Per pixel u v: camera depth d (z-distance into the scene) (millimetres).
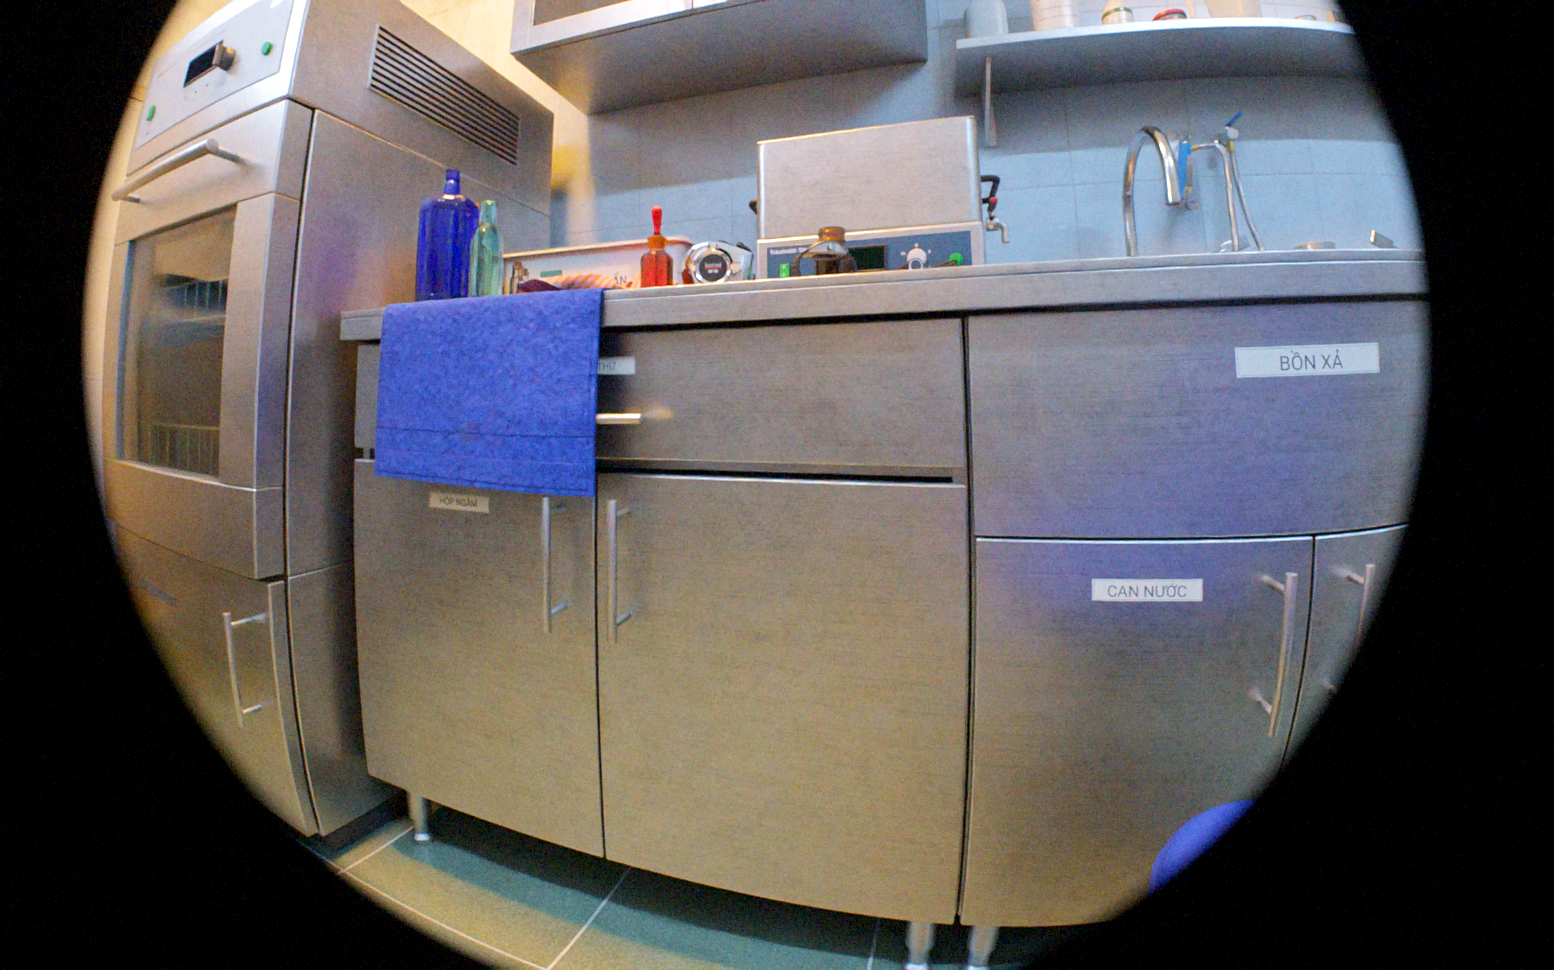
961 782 581
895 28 1162
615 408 736
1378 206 979
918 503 622
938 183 835
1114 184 1147
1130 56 1054
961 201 824
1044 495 586
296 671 763
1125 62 1076
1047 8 1084
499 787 743
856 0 1075
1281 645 471
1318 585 497
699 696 673
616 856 685
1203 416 548
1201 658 525
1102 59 1072
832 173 882
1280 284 510
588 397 697
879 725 611
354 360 909
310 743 761
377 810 870
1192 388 553
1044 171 1190
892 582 622
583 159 1522
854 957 657
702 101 1435
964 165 827
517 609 755
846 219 870
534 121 1380
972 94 1234
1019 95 1216
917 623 611
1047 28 1083
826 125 1336
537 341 730
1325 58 955
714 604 677
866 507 637
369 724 821
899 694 609
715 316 676
